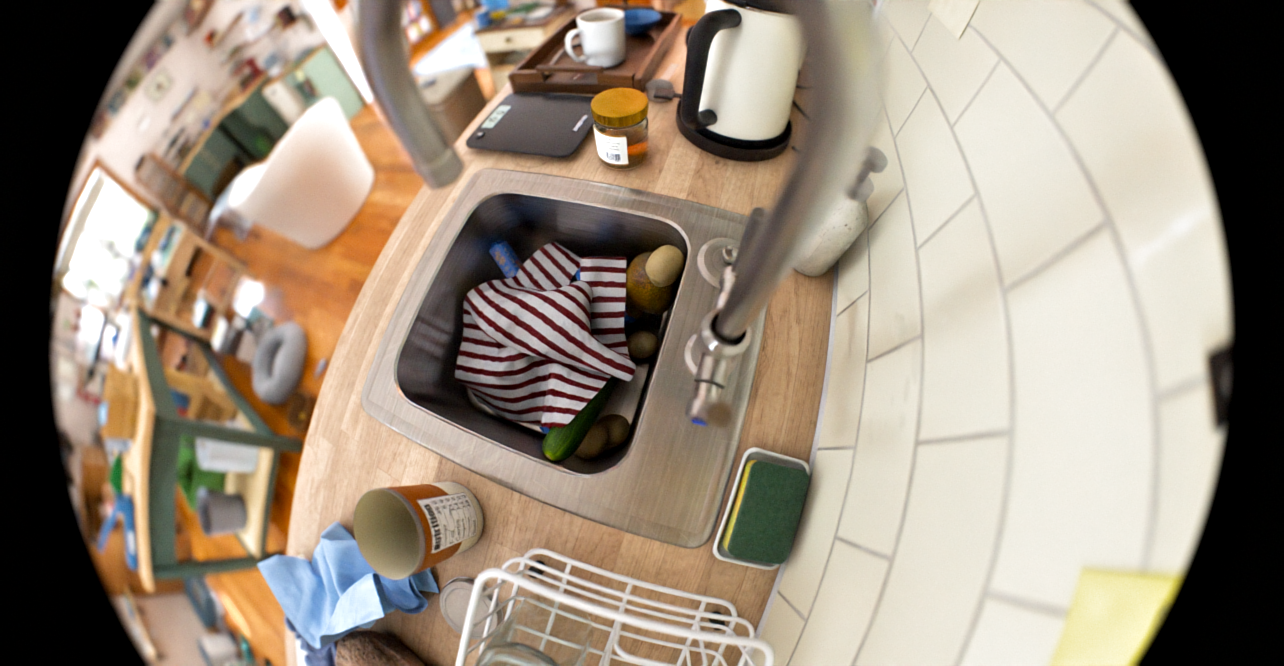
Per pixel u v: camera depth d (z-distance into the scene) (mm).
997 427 104
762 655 221
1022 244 101
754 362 335
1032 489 72
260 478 901
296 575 209
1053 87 56
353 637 191
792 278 368
